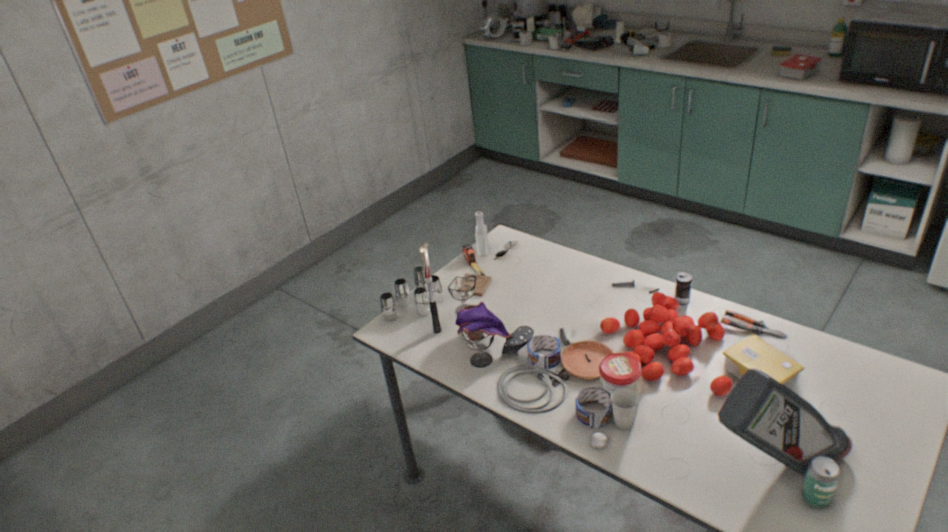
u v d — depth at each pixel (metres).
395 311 2.244
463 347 2.107
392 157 4.226
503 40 4.247
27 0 2.482
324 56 3.599
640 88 3.753
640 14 4.155
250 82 3.304
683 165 3.823
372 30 3.801
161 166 3.078
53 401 3.001
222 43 3.125
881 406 1.751
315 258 3.970
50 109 2.651
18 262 2.725
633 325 2.087
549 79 4.121
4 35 2.459
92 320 3.037
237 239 3.515
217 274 3.482
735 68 3.441
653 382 1.904
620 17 4.231
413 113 4.255
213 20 3.058
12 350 2.805
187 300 3.390
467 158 4.810
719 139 3.602
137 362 3.269
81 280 2.946
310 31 3.485
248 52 3.242
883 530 1.466
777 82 3.239
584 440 1.757
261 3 3.218
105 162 2.878
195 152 3.188
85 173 2.827
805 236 3.639
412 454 2.539
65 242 2.846
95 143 2.823
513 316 2.210
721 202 3.785
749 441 1.501
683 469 1.652
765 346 1.885
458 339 2.142
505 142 4.623
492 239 2.614
